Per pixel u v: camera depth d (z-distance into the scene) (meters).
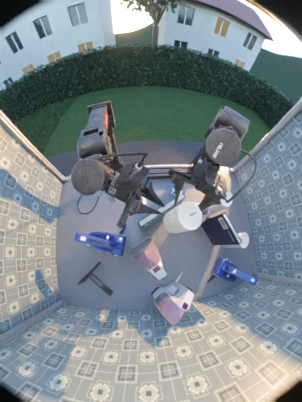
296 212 0.323
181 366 0.143
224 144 0.146
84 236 0.433
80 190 0.174
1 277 0.195
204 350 0.182
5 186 0.272
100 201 0.703
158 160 1.794
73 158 1.788
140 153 0.140
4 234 0.256
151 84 3.000
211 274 0.583
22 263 0.317
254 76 1.913
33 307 0.283
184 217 0.267
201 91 3.157
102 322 0.377
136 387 0.089
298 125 0.219
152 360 0.177
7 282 0.212
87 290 0.531
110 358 0.179
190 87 3.025
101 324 0.360
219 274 0.512
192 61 2.031
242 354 0.117
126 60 2.028
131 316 0.446
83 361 0.146
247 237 0.494
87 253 0.602
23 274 0.304
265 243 0.533
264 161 0.502
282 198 0.410
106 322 0.381
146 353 0.208
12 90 1.447
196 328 0.300
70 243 0.612
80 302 0.500
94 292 0.531
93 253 0.605
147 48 1.678
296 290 0.219
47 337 0.193
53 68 1.566
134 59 2.010
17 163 0.325
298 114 0.196
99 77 2.448
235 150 0.141
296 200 0.321
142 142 1.916
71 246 0.607
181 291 0.401
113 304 0.515
